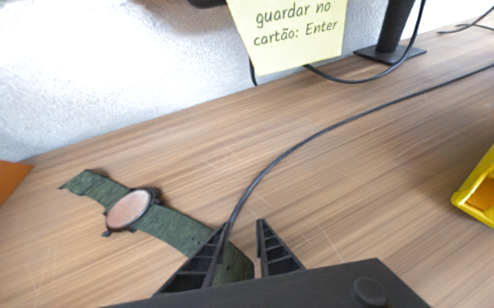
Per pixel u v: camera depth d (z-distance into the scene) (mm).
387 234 97
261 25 62
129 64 200
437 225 97
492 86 184
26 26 147
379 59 266
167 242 109
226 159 158
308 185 127
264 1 56
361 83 228
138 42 187
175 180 148
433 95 187
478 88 185
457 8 374
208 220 117
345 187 121
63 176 173
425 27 378
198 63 232
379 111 179
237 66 259
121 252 110
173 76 231
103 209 136
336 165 136
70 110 211
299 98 222
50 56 167
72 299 95
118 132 222
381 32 260
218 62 242
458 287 78
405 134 151
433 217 100
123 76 206
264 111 210
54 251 116
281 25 65
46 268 109
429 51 275
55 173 178
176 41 202
